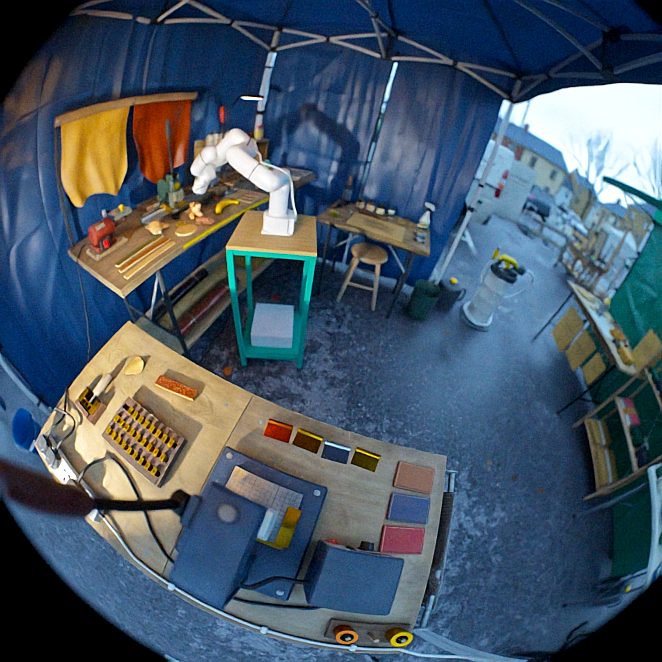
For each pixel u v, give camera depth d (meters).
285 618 0.177
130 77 0.515
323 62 1.394
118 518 0.207
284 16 1.027
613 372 1.590
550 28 0.392
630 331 1.500
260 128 1.659
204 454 0.426
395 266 2.393
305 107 1.667
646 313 1.321
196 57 0.809
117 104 0.515
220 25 0.743
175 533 0.258
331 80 1.498
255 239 0.982
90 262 0.611
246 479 0.389
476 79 1.238
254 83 1.447
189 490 0.349
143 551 0.181
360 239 2.301
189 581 0.099
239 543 0.166
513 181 3.831
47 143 0.277
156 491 0.311
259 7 0.794
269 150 1.960
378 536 0.377
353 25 1.125
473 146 1.577
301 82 1.539
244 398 0.566
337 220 1.679
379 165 1.860
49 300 0.567
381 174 1.901
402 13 0.853
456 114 1.462
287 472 0.456
